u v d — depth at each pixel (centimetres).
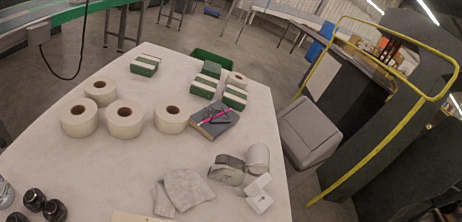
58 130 37.2
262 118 77.9
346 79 172.8
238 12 935.0
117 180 36.0
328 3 829.5
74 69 163.5
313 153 83.7
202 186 42.9
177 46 305.0
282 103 280.1
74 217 25.6
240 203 43.6
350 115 162.5
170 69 81.5
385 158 117.3
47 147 32.5
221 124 61.2
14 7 65.3
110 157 39.4
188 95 71.1
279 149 66.0
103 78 51.8
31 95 114.0
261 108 84.1
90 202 29.5
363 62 154.8
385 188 131.5
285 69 440.3
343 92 172.7
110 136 43.7
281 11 881.3
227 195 44.3
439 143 90.3
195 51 159.3
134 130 45.2
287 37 988.2
